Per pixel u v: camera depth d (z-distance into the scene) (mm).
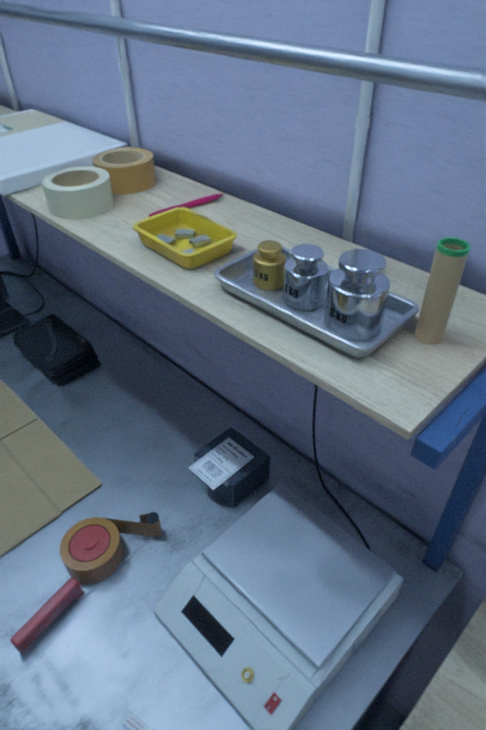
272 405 1187
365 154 714
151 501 1073
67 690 806
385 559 968
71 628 878
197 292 669
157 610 864
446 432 495
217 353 1255
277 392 1147
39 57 1205
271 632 795
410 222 713
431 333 570
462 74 455
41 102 1298
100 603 911
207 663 798
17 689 808
